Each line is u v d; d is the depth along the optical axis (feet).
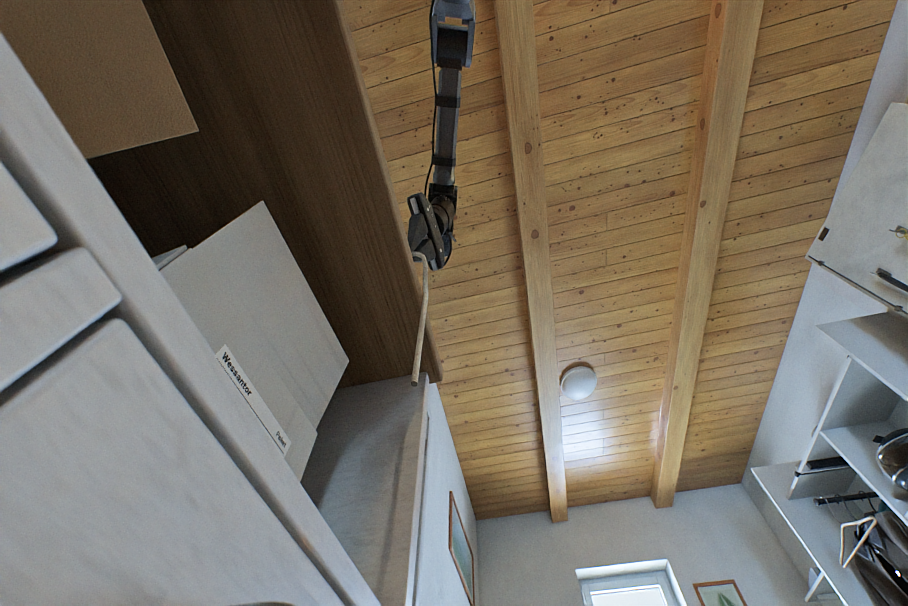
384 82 5.690
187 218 1.413
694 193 6.327
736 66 5.250
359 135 1.263
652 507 10.848
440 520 7.182
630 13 5.250
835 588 6.214
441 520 7.262
